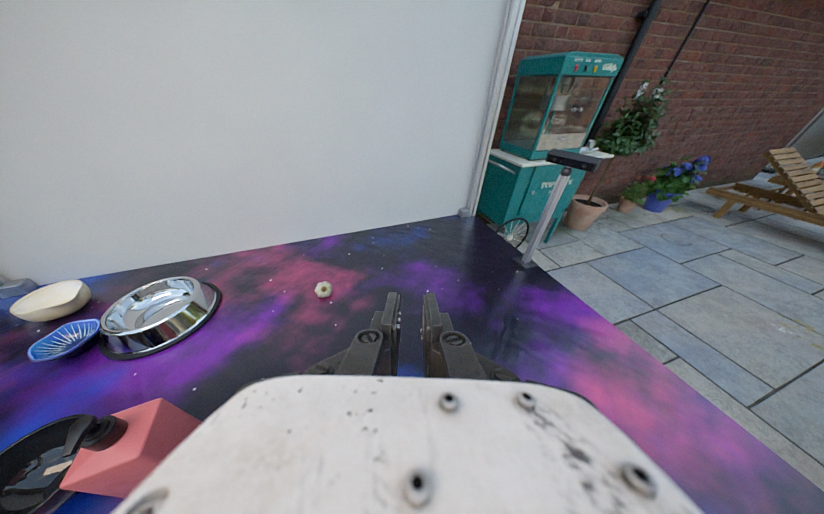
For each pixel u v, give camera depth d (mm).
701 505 351
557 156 606
